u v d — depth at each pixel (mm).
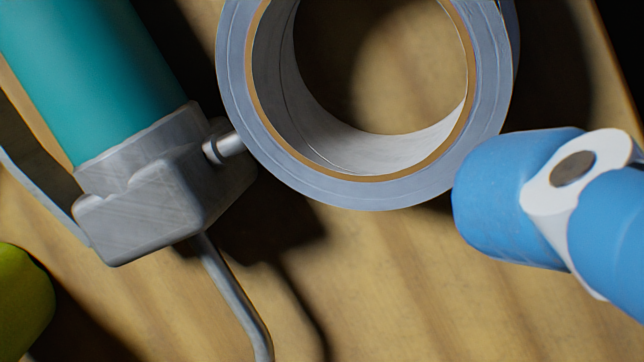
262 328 340
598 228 79
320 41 310
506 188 100
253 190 351
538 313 330
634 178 80
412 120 312
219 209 302
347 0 299
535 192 93
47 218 400
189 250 377
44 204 339
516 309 332
